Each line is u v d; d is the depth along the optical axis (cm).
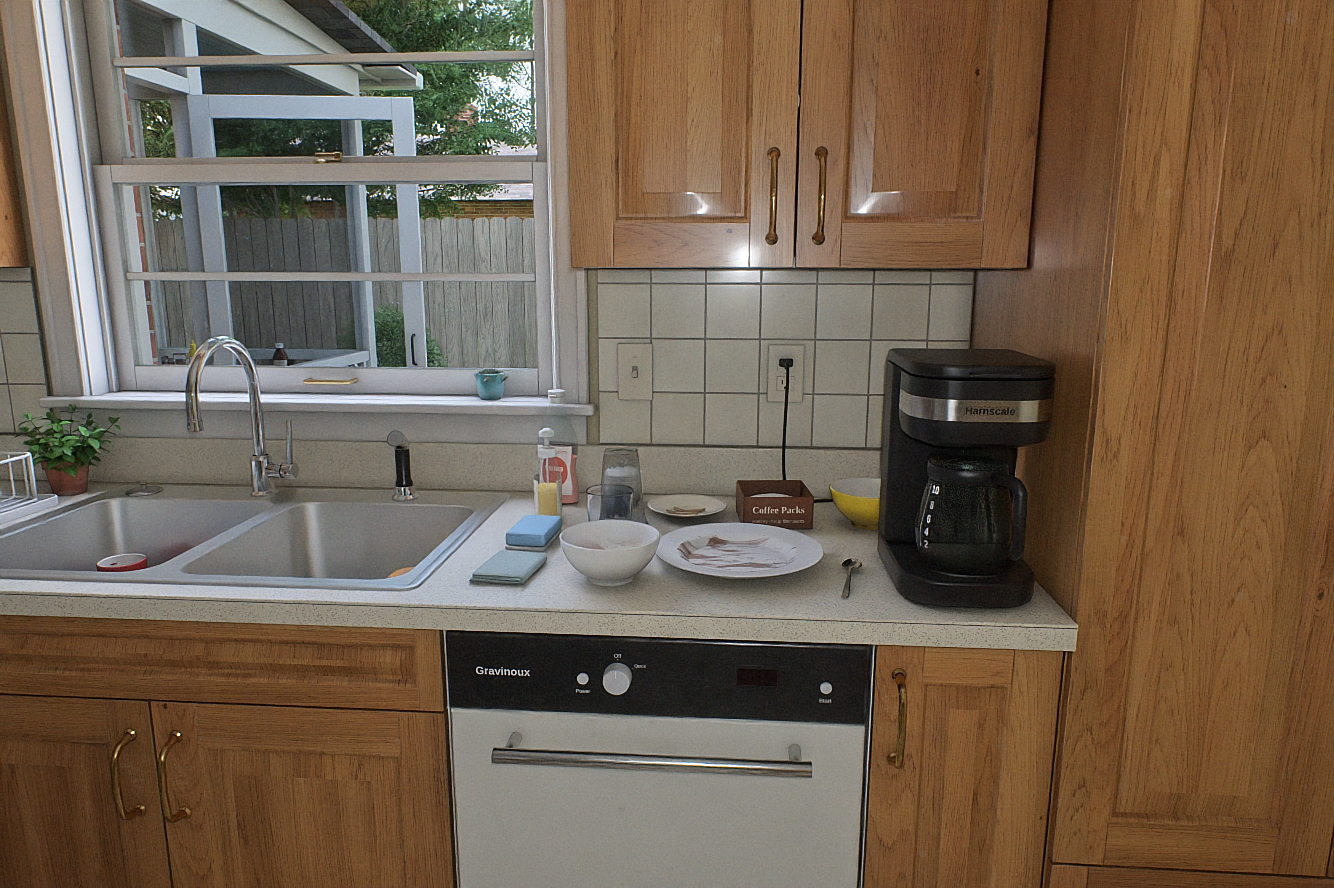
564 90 165.2
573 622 119.0
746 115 134.9
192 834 135.0
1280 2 99.1
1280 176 102.7
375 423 181.0
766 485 165.8
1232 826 119.2
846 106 133.0
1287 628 113.7
